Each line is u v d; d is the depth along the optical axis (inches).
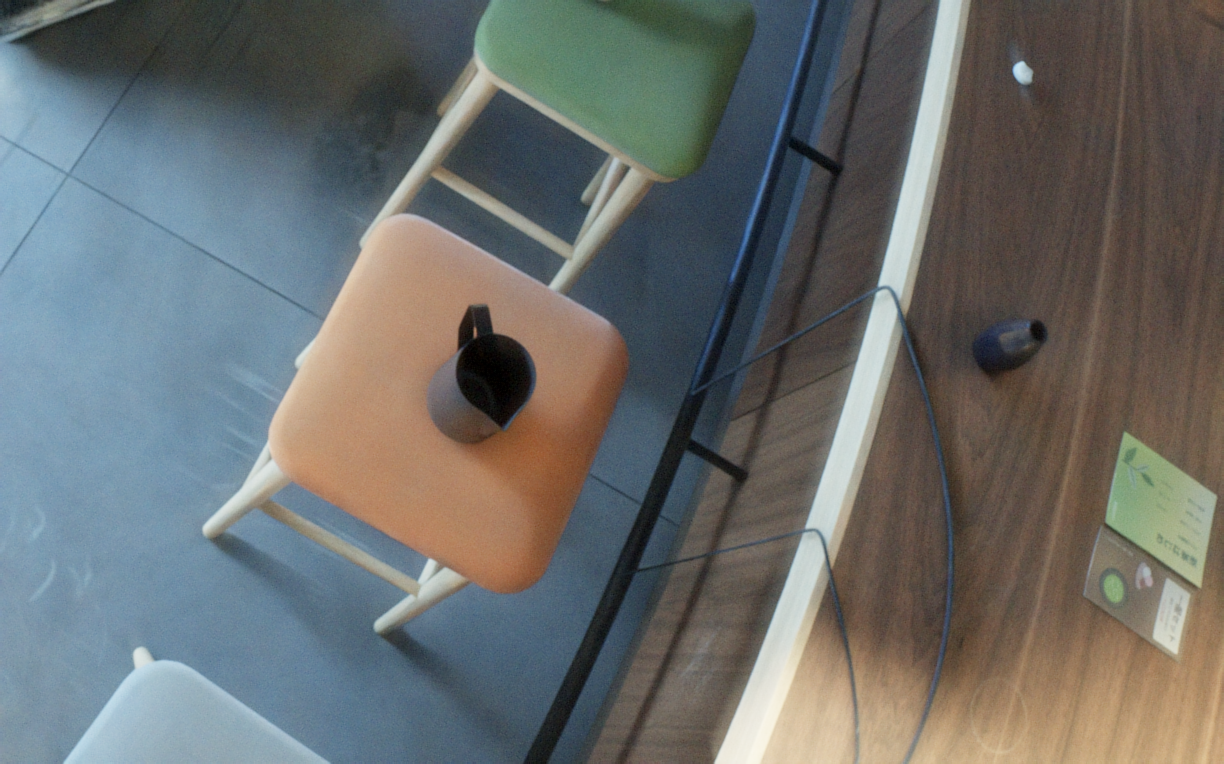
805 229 68.59
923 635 29.19
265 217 75.85
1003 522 30.34
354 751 62.48
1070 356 32.38
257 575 66.84
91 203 76.60
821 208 67.32
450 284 45.50
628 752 54.26
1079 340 32.59
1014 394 31.98
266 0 82.56
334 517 68.03
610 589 56.22
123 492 69.09
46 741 63.38
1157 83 36.67
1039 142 35.70
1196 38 37.54
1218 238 33.87
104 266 74.84
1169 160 35.26
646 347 71.40
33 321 73.52
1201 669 27.86
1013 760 27.43
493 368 43.05
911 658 28.95
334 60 80.44
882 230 56.25
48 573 67.29
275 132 78.29
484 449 42.78
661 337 71.62
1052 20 37.90
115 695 40.39
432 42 80.89
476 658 64.25
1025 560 29.80
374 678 64.12
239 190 76.67
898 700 28.50
